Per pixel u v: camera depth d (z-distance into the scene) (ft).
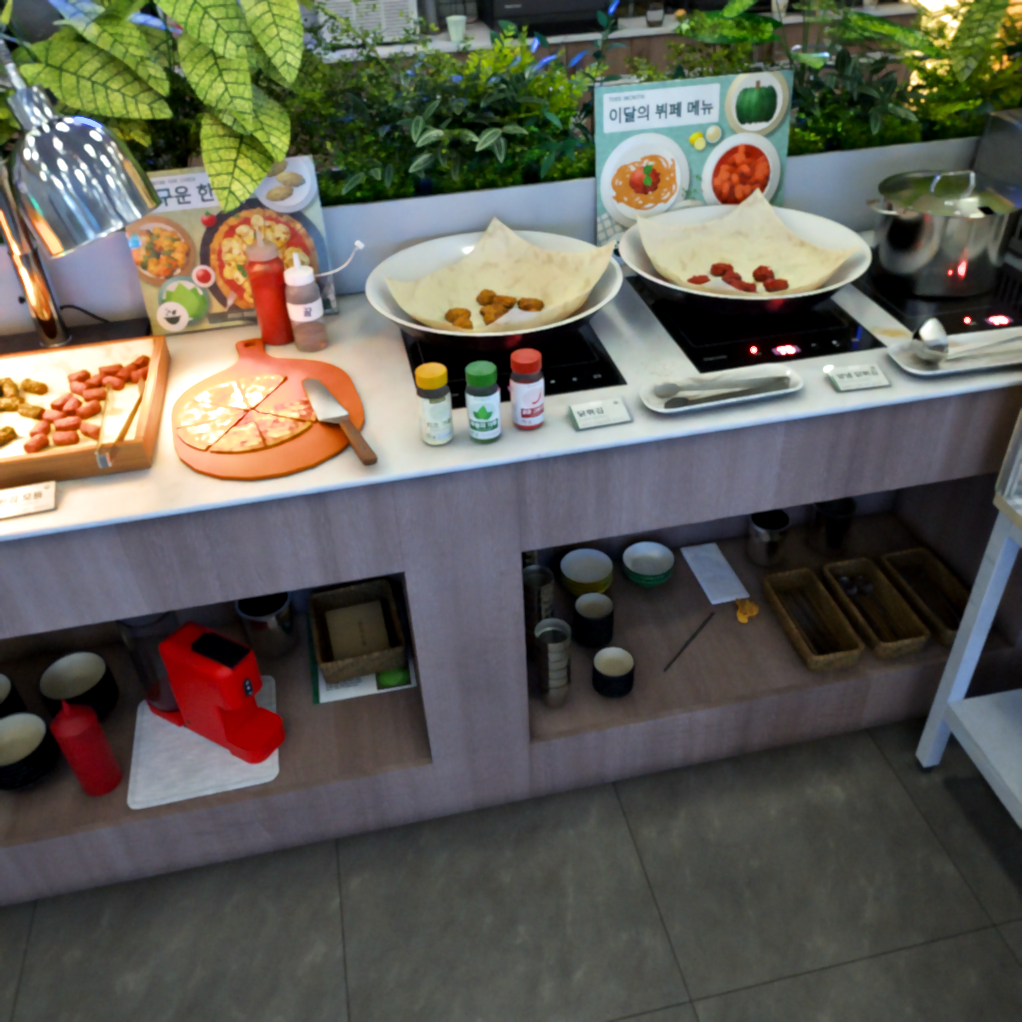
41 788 6.072
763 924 5.756
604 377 5.346
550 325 5.101
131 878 6.157
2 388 5.388
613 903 5.907
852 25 6.156
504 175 6.362
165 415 5.202
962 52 6.483
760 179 6.521
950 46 6.827
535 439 4.853
